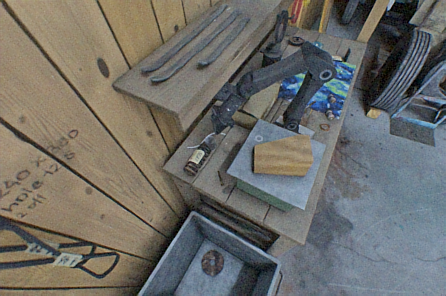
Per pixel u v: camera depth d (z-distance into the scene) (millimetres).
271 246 1055
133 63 590
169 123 863
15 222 480
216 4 809
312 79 713
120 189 752
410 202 1660
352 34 3100
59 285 674
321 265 1425
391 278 1378
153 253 1242
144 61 604
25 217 494
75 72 463
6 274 506
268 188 664
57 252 501
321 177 868
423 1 2149
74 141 525
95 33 468
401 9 3508
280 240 887
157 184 967
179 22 686
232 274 1371
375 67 2534
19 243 505
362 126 2106
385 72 2210
